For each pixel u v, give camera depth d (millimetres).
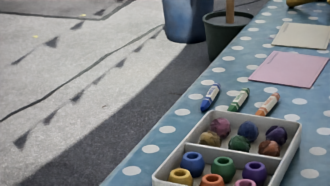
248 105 946
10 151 2343
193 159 742
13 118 2613
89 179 2144
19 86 2938
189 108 942
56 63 3211
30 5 4294
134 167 784
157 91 2836
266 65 1091
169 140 849
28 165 2242
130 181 754
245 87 1010
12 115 2641
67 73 3075
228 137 845
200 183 702
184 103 960
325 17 1361
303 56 1128
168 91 2833
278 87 1006
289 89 997
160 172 723
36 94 2844
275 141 775
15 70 3136
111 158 2278
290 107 935
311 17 1362
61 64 3195
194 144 778
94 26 3784
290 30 1271
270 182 684
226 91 997
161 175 727
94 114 2629
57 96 2816
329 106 933
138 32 3647
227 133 834
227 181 735
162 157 806
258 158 748
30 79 3017
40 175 2175
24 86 2937
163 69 3087
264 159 745
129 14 4000
